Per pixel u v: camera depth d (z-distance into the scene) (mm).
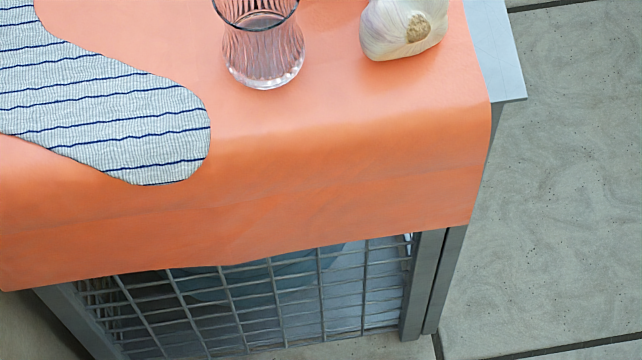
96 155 830
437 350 1578
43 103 844
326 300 1600
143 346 1584
